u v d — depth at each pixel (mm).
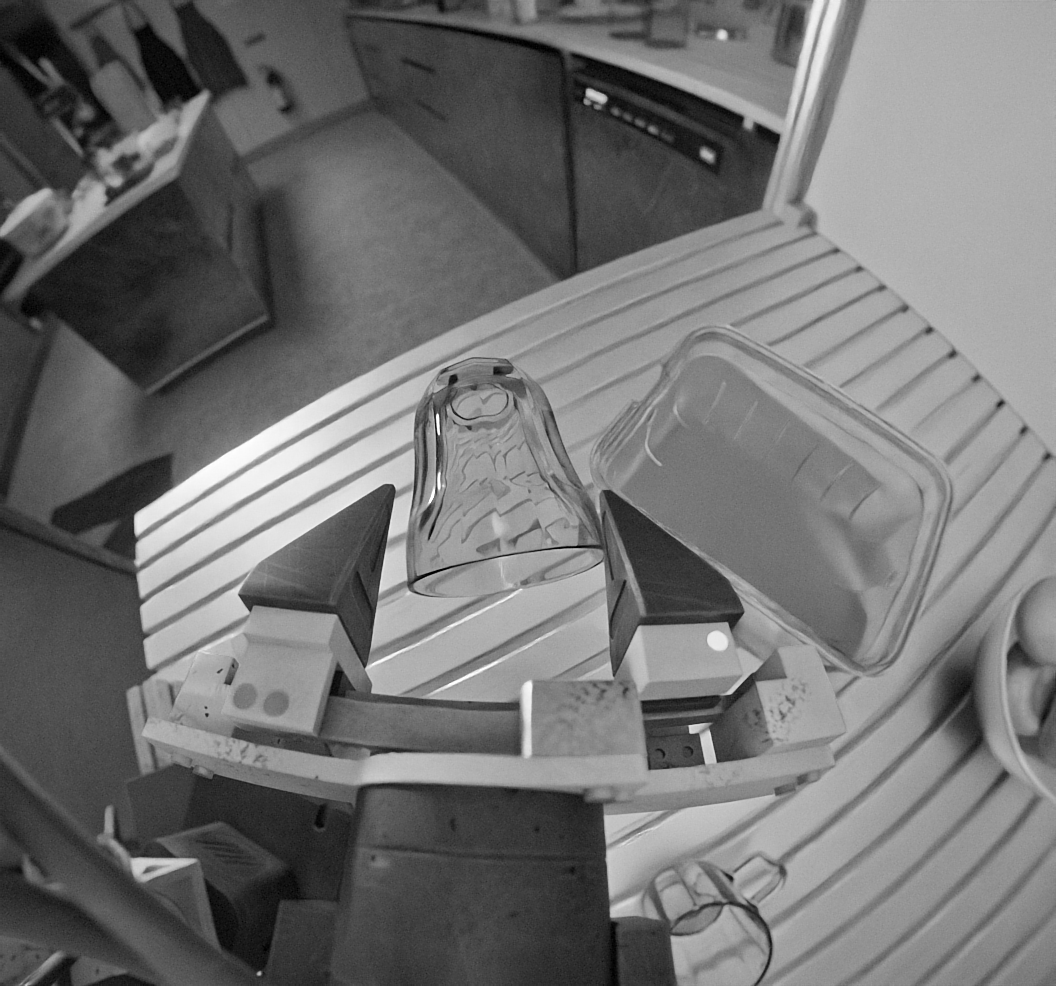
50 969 54
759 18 599
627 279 448
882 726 229
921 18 196
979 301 296
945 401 325
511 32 872
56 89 707
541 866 57
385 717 85
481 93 1262
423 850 57
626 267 448
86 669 611
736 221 468
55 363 2254
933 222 301
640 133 770
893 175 312
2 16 1594
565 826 64
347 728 83
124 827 507
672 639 92
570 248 1368
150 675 767
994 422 305
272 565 103
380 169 2398
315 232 2145
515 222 1686
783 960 174
